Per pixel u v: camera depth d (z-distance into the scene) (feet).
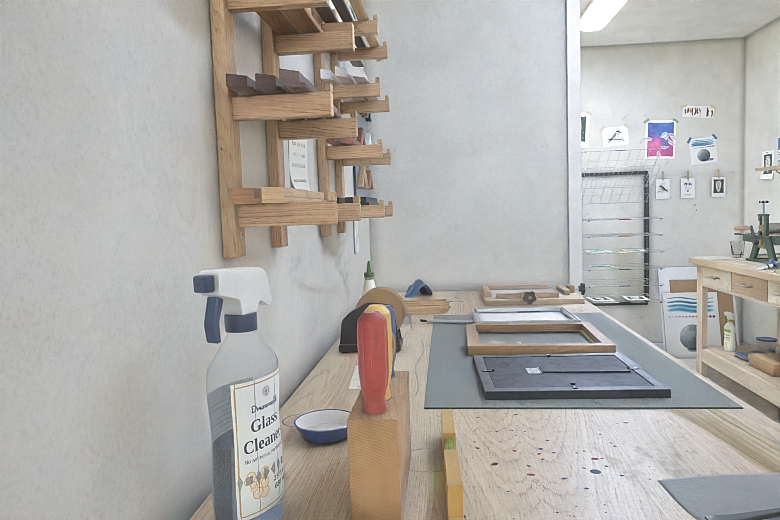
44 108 1.445
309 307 4.161
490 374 3.500
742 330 15.416
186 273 2.209
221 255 2.557
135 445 1.820
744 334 15.318
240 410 1.860
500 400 3.165
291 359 3.649
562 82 7.231
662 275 15.476
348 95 4.509
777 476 2.208
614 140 15.385
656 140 15.283
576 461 2.404
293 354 3.699
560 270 7.409
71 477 1.510
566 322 4.838
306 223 2.550
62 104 1.514
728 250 15.324
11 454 1.306
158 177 2.012
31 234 1.388
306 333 4.053
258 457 1.914
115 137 1.754
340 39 3.187
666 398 3.106
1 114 1.303
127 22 1.839
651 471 2.292
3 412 1.286
